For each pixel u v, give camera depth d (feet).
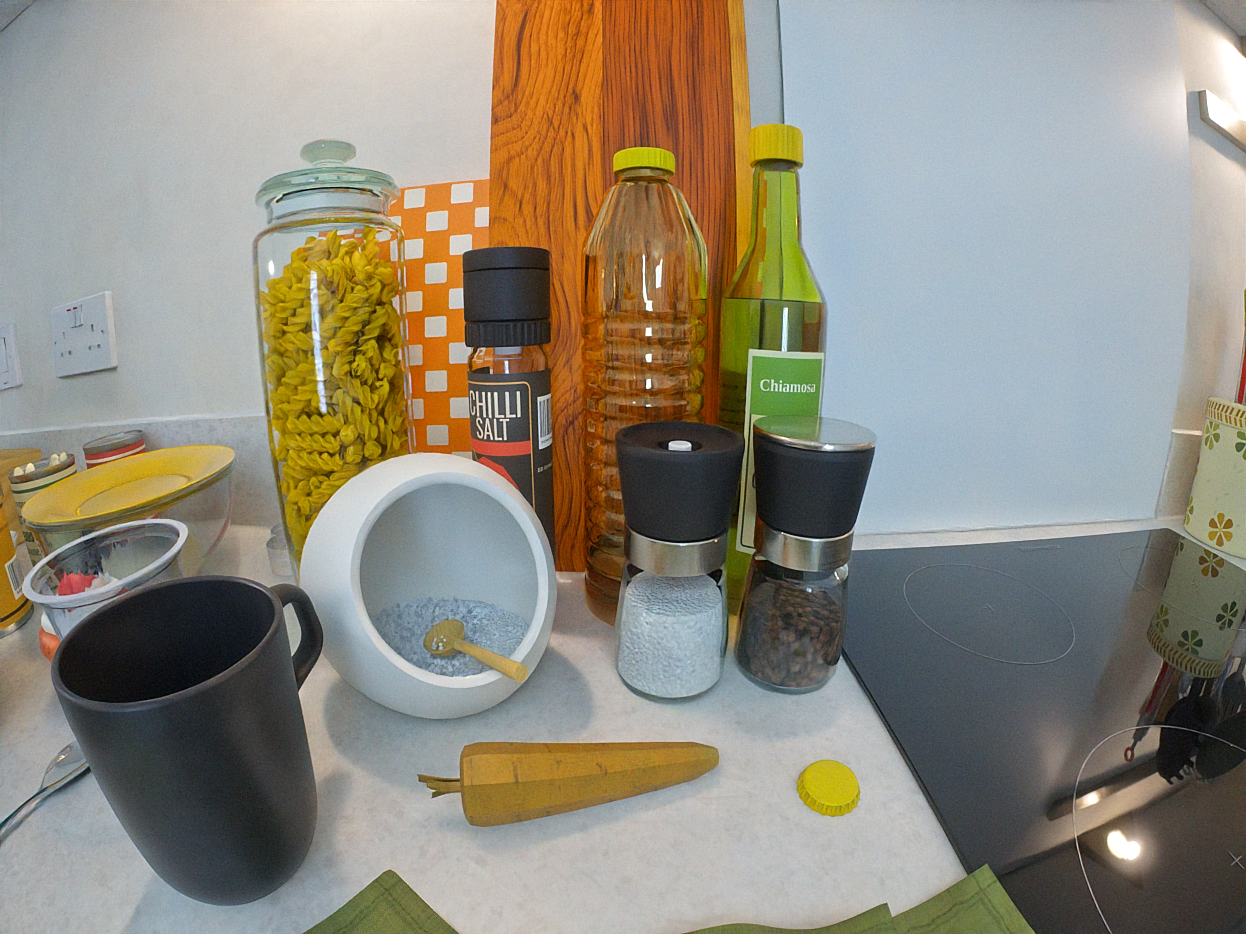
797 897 0.510
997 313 1.332
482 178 1.307
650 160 0.890
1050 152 1.168
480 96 1.241
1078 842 0.449
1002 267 1.292
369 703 0.849
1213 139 1.045
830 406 1.435
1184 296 1.243
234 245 1.348
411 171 1.300
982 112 1.160
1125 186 1.162
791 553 0.821
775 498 0.820
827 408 1.437
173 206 1.302
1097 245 1.237
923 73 1.144
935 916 0.436
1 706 0.588
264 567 1.314
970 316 1.341
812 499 0.777
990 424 1.431
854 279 1.333
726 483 0.781
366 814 0.624
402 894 0.511
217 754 0.374
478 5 1.160
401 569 1.005
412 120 1.258
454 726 0.815
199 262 1.360
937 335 1.363
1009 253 1.277
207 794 0.365
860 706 0.830
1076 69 1.066
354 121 1.254
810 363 0.949
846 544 0.816
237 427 1.473
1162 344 1.307
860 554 1.373
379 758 0.729
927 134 1.199
